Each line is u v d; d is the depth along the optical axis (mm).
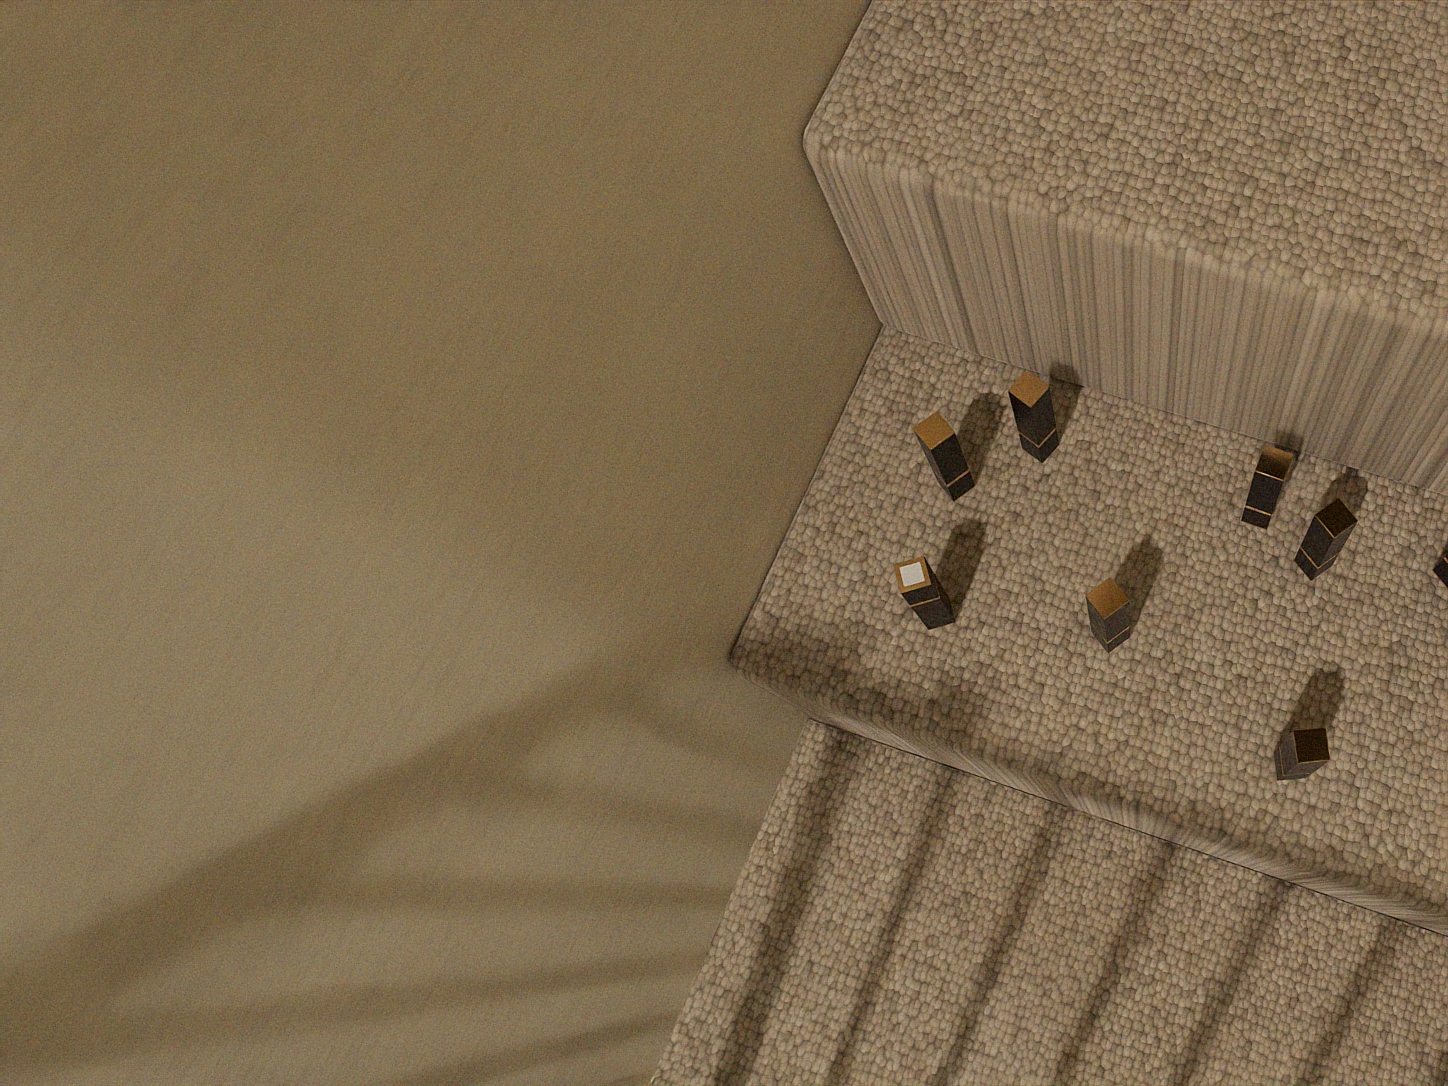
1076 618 662
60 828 293
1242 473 692
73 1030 316
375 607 377
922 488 689
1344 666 653
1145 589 668
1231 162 540
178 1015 350
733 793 738
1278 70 558
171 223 273
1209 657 655
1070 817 810
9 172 237
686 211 481
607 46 402
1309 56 561
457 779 449
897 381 712
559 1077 620
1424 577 671
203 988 356
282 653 345
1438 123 548
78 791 295
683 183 472
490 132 361
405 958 453
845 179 561
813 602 666
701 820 700
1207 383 641
